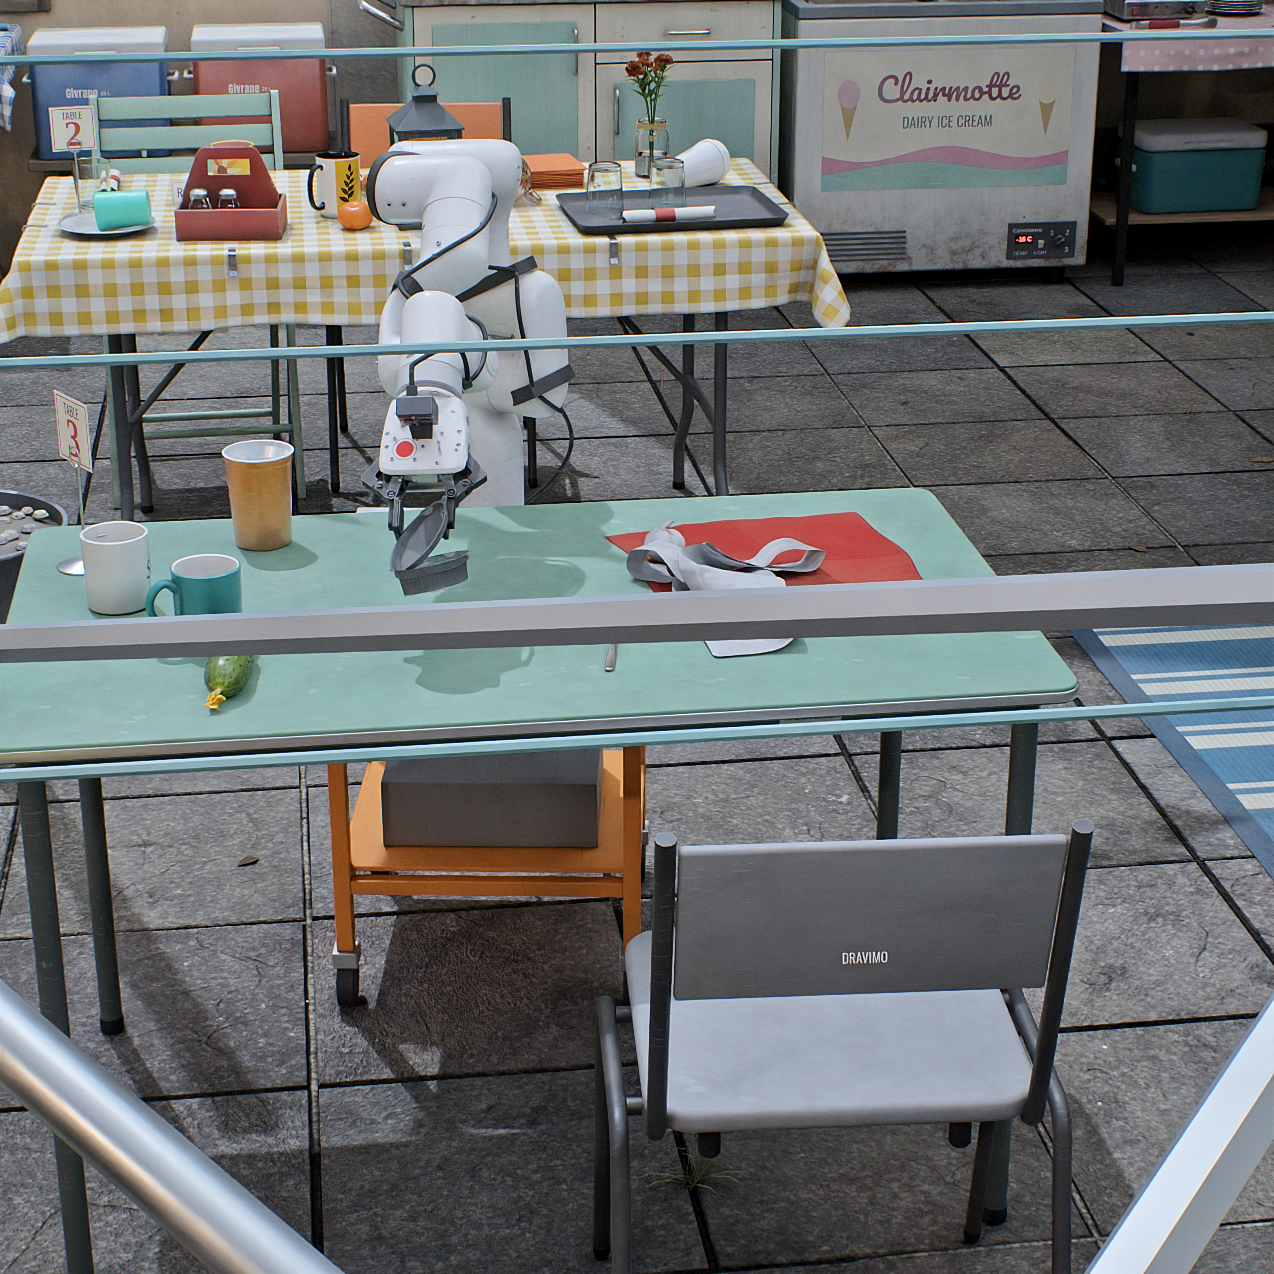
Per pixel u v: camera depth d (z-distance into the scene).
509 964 3.600
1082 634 4.786
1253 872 3.869
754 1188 3.079
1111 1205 3.046
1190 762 4.240
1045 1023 2.366
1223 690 4.531
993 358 6.641
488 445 3.339
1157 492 5.597
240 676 2.667
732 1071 2.487
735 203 4.970
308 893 3.811
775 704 2.665
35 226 4.775
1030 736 2.763
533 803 3.439
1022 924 2.284
